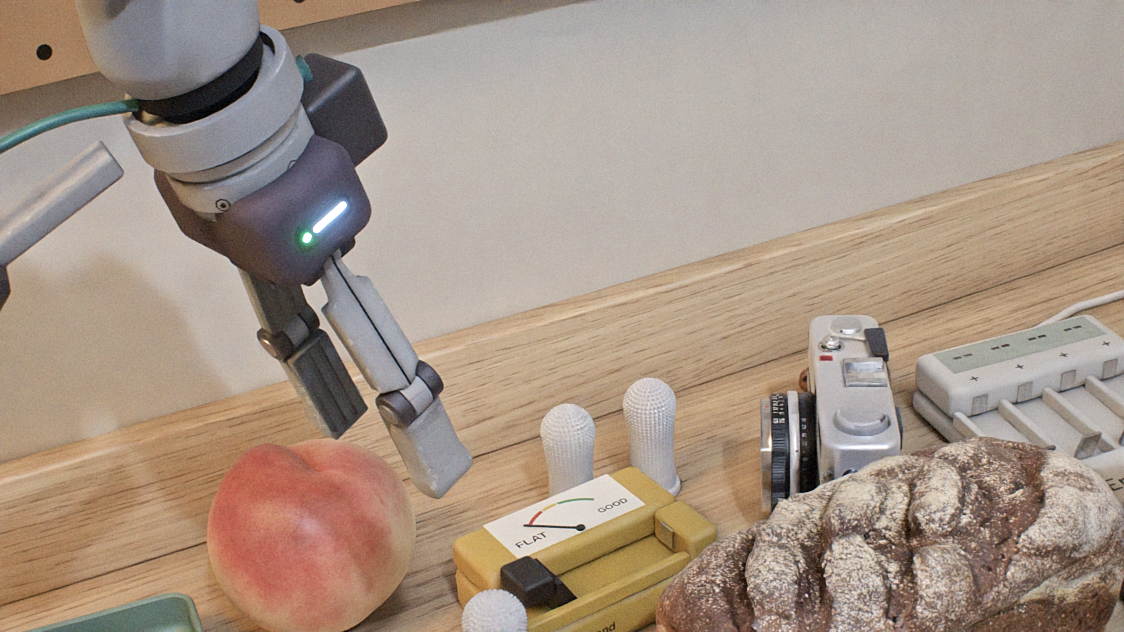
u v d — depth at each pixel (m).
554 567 0.597
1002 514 0.487
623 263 0.736
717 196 0.746
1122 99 0.853
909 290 0.807
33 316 0.610
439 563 0.648
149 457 0.640
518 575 0.572
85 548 0.642
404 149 0.659
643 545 0.617
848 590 0.458
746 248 0.761
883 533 0.485
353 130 0.406
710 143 0.732
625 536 0.612
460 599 0.616
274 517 0.568
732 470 0.696
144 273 0.626
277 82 0.370
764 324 0.769
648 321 0.734
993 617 0.485
